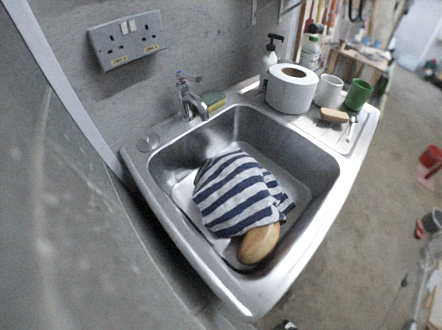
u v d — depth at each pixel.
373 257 0.914
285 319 0.742
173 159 0.463
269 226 0.339
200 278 0.546
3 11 0.112
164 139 0.434
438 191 1.174
